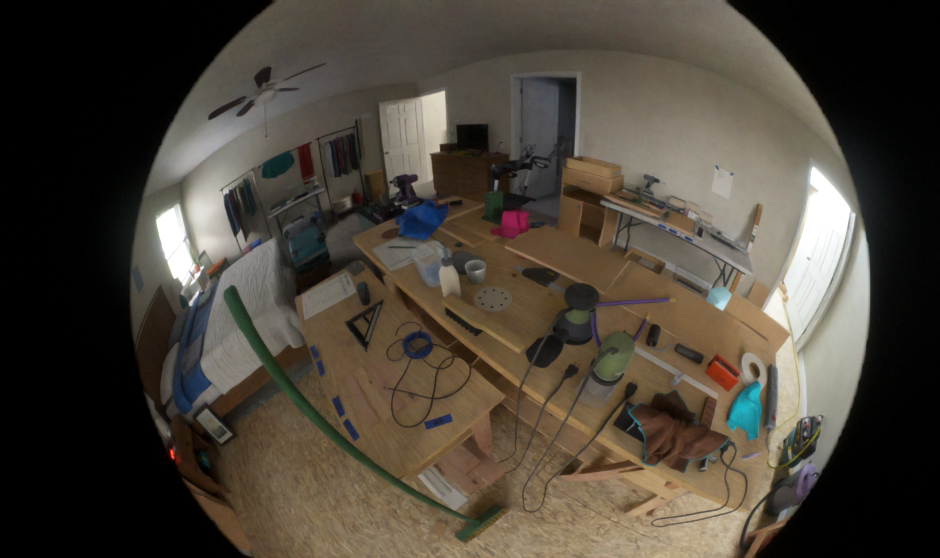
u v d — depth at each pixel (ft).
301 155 9.124
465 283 2.990
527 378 2.014
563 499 3.053
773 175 3.283
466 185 11.793
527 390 1.998
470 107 10.658
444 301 2.448
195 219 4.765
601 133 7.430
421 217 4.264
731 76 2.301
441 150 12.592
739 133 3.615
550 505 2.985
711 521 1.641
